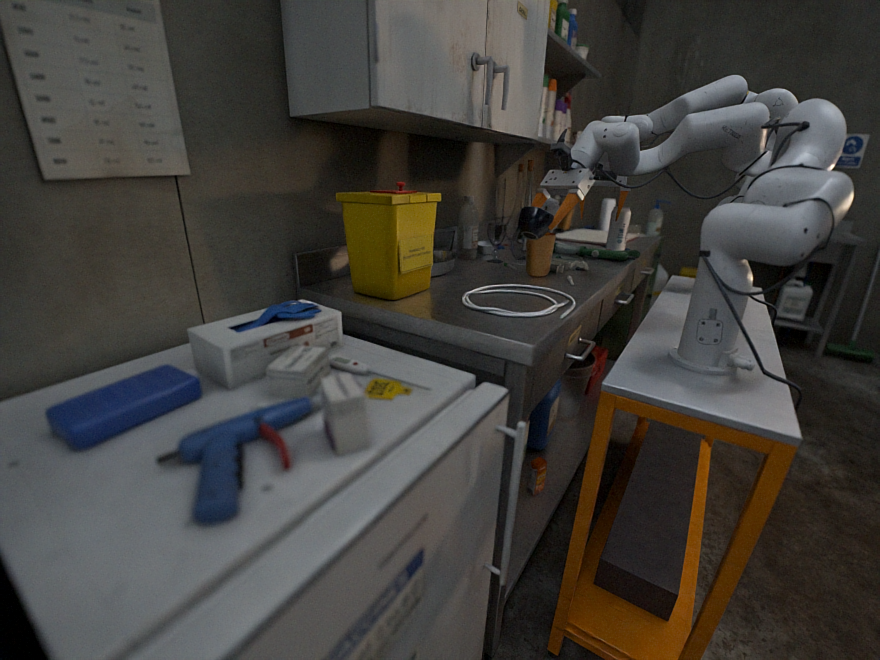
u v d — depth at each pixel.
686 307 1.177
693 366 0.780
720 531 1.406
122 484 0.415
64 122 0.553
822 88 2.673
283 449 0.442
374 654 0.450
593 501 0.816
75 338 0.627
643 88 3.267
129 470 0.435
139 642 0.281
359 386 0.471
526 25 1.108
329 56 0.747
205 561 0.335
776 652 1.023
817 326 2.823
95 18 0.553
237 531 0.365
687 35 3.001
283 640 0.317
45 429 0.498
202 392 0.596
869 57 2.496
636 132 0.931
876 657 0.998
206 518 0.363
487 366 0.738
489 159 1.600
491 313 0.802
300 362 0.595
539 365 0.762
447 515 0.537
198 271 0.768
